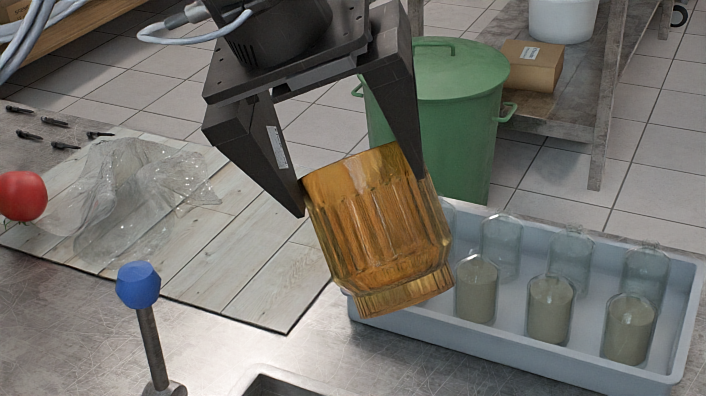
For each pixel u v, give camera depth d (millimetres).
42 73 3592
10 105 1255
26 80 3538
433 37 2454
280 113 3180
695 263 804
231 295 850
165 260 905
